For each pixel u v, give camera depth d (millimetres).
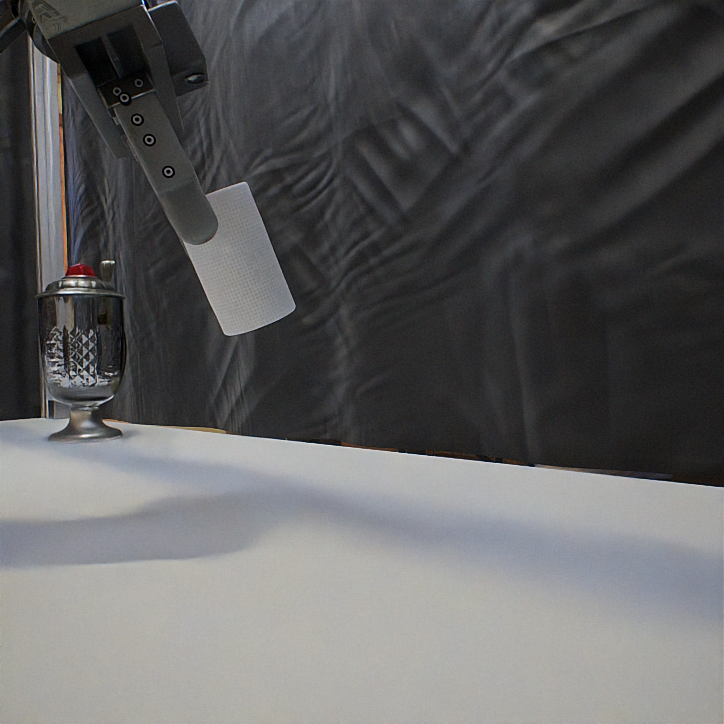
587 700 140
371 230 586
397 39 566
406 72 561
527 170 459
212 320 843
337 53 619
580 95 431
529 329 461
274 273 352
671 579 213
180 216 315
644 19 404
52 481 467
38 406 1236
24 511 365
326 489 394
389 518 313
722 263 377
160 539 291
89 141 1143
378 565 240
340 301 632
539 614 188
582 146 431
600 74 423
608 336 423
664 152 397
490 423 504
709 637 169
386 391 578
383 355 580
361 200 594
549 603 196
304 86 675
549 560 238
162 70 320
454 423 535
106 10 293
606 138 421
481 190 503
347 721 136
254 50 717
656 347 404
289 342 692
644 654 161
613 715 134
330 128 638
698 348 387
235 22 746
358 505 345
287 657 167
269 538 285
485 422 508
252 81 720
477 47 501
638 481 381
